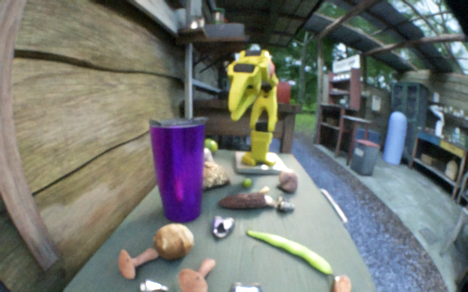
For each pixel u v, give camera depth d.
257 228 0.275
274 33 2.410
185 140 0.236
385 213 1.026
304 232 0.254
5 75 0.082
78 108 0.245
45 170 0.183
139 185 0.478
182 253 0.200
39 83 0.156
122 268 0.167
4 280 0.069
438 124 1.050
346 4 1.332
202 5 0.923
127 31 0.326
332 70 16.010
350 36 2.235
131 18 0.327
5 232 0.103
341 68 2.469
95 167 0.310
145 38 0.411
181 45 0.705
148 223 0.284
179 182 0.256
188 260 0.213
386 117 2.780
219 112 0.762
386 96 2.616
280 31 2.375
